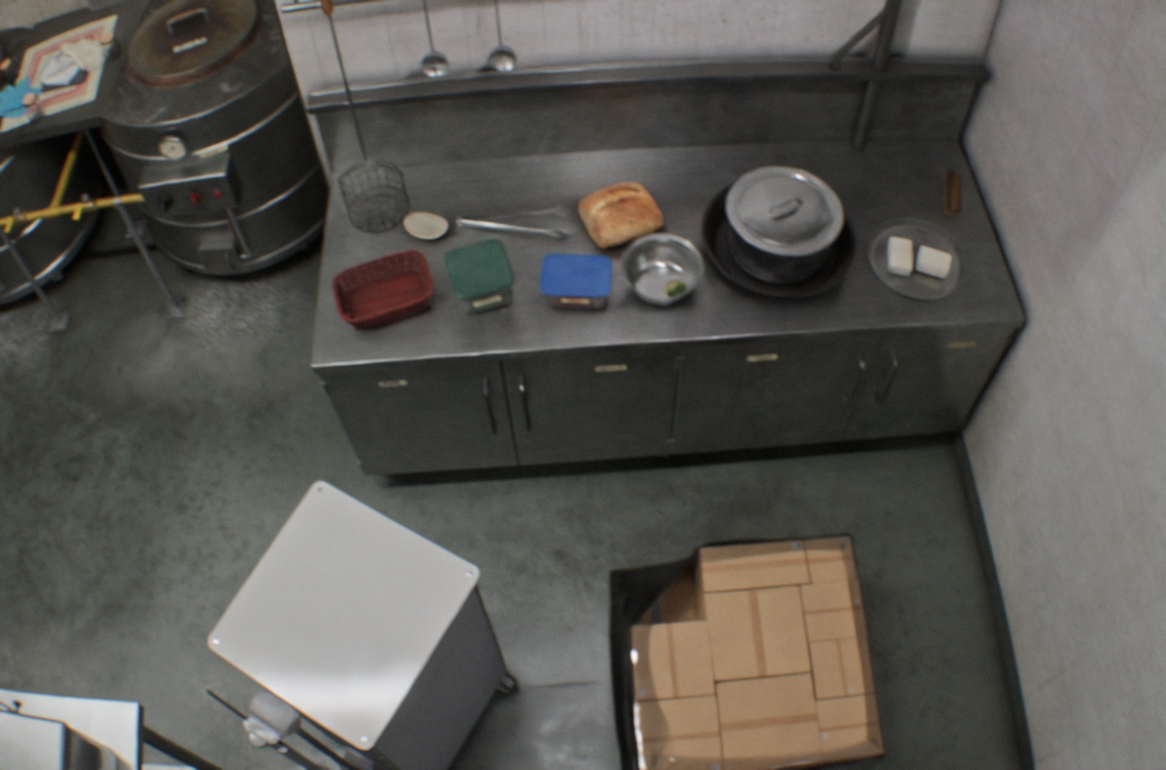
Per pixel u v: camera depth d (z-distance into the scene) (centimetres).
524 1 241.8
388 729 200.6
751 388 276.6
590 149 284.4
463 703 247.4
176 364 338.8
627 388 271.3
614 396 274.3
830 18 252.6
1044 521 253.8
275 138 305.3
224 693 278.8
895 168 282.6
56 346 343.5
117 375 336.6
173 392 332.9
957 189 273.0
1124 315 205.1
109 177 343.8
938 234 269.0
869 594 295.7
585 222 265.9
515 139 278.4
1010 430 274.6
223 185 295.9
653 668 239.4
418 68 257.5
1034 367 256.0
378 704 193.5
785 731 230.4
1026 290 257.2
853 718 231.7
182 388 333.7
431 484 315.3
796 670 238.3
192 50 287.6
